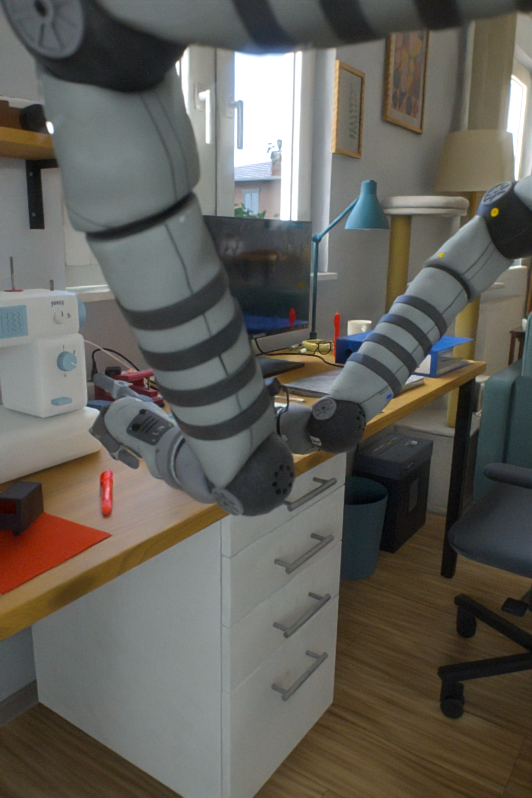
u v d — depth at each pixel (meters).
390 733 1.447
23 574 0.686
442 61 2.971
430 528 2.487
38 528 0.793
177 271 0.401
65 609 1.314
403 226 2.536
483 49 3.018
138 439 0.628
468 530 1.439
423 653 1.732
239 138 1.847
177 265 0.399
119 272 0.403
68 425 1.004
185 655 1.124
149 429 0.629
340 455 1.292
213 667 1.088
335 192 2.335
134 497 0.897
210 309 0.427
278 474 0.529
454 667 1.496
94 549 0.746
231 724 1.101
